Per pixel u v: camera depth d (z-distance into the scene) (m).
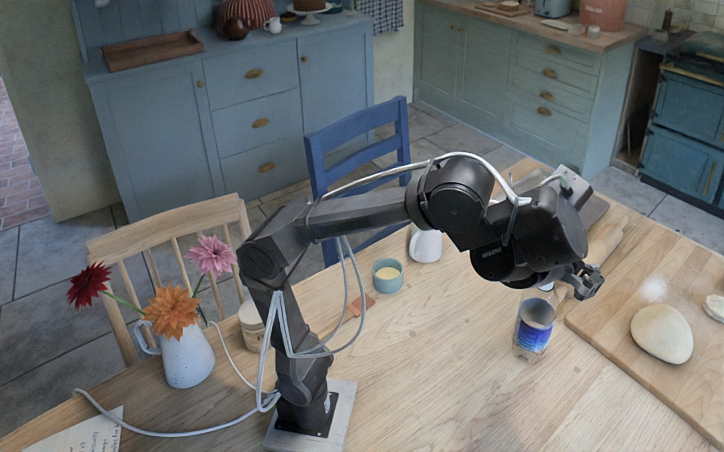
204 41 2.143
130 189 1.927
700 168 2.183
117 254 0.962
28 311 1.647
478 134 3.147
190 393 0.720
